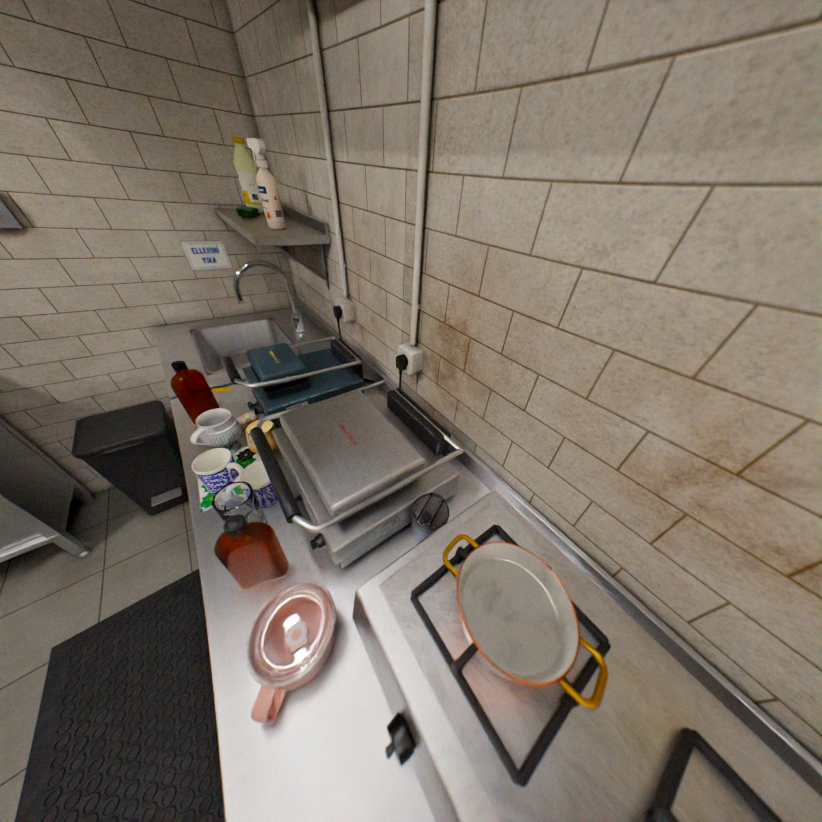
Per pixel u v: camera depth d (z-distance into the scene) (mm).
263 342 1739
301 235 1111
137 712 1151
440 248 709
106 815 1003
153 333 1542
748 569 453
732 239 355
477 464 855
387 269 921
